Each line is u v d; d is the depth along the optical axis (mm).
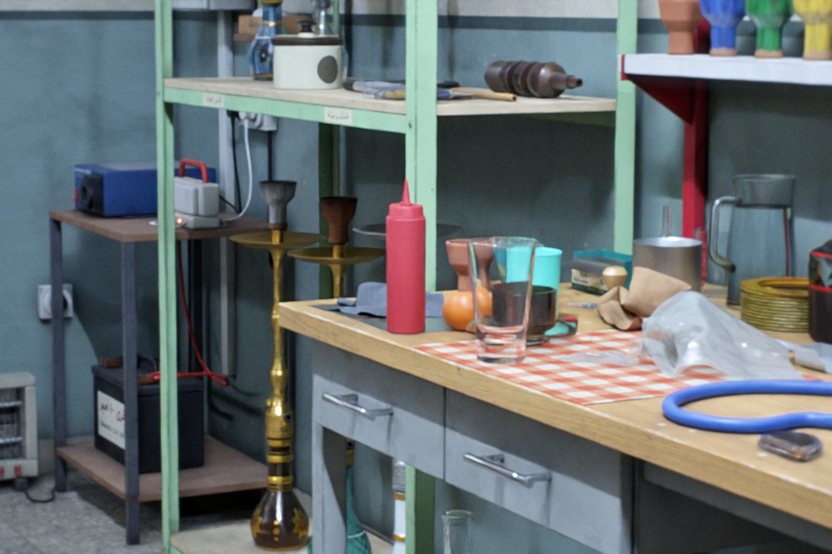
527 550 3793
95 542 4623
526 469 2364
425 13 3115
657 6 3294
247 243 4072
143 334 5385
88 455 4982
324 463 2944
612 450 2191
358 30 4315
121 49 5256
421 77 3126
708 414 2165
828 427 2082
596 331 2701
